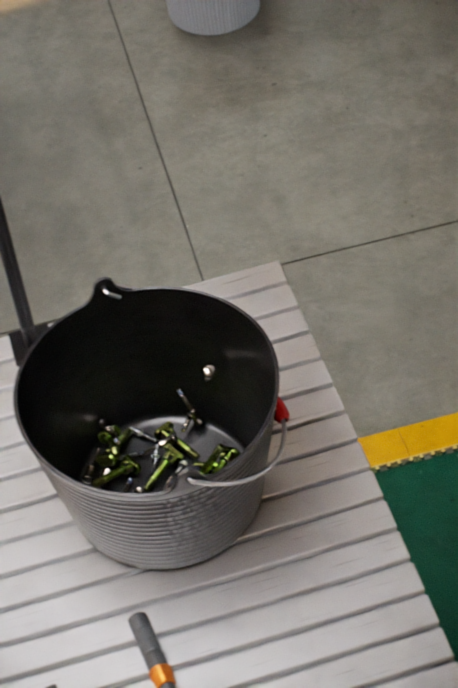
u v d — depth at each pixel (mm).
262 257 3617
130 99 4003
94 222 3737
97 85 4049
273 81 3997
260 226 3679
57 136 3940
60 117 3984
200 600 2125
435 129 3834
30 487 2269
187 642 2086
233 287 2476
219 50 4094
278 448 2273
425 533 3105
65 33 4197
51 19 4242
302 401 2323
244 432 2257
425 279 3531
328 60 4031
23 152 3914
